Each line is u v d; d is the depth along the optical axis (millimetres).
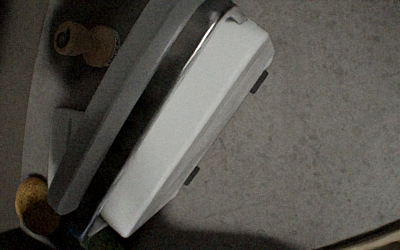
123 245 306
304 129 235
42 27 348
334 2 221
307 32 231
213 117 172
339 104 224
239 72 154
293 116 238
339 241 225
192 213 274
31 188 323
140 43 141
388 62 207
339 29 221
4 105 326
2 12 286
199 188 271
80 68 319
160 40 147
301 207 237
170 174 173
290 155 240
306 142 235
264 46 164
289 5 235
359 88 217
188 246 277
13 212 369
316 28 228
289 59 238
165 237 286
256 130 250
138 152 174
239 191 257
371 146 215
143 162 173
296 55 235
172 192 241
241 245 257
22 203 319
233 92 175
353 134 221
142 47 141
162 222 286
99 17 308
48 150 344
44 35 344
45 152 347
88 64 315
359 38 215
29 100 357
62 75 331
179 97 163
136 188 177
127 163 143
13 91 334
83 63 318
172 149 168
